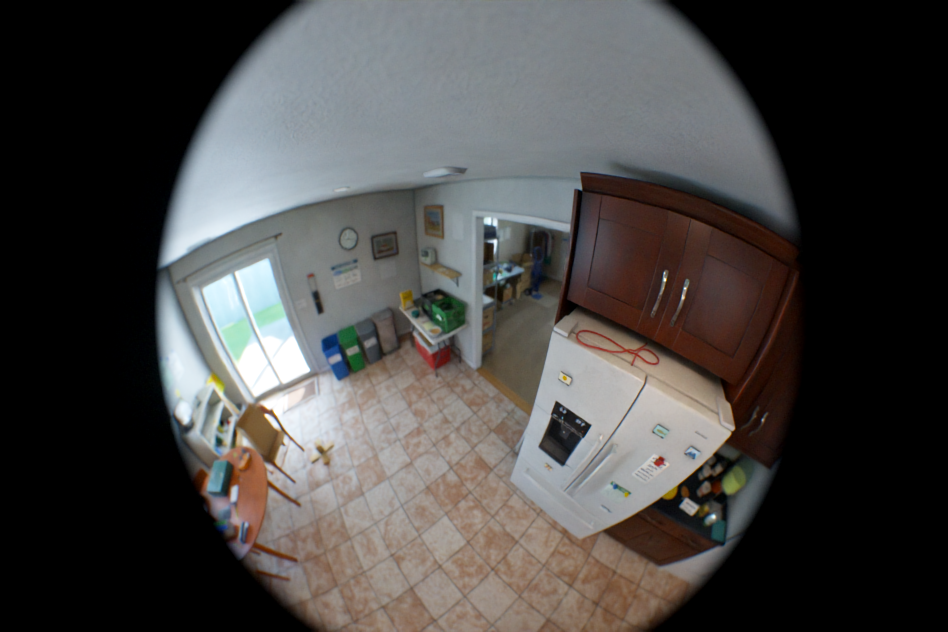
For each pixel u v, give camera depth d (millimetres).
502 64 188
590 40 106
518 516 1390
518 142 599
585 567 884
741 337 335
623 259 685
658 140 276
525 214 1641
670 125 197
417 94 265
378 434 2032
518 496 1559
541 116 361
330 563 735
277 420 1273
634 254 643
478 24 112
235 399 1461
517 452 1974
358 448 1824
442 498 1528
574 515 968
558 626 497
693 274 466
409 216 3103
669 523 578
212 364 1122
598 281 800
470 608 697
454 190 2239
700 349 484
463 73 213
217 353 1190
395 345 3343
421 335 3137
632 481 648
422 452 1930
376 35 102
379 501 1391
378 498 1414
